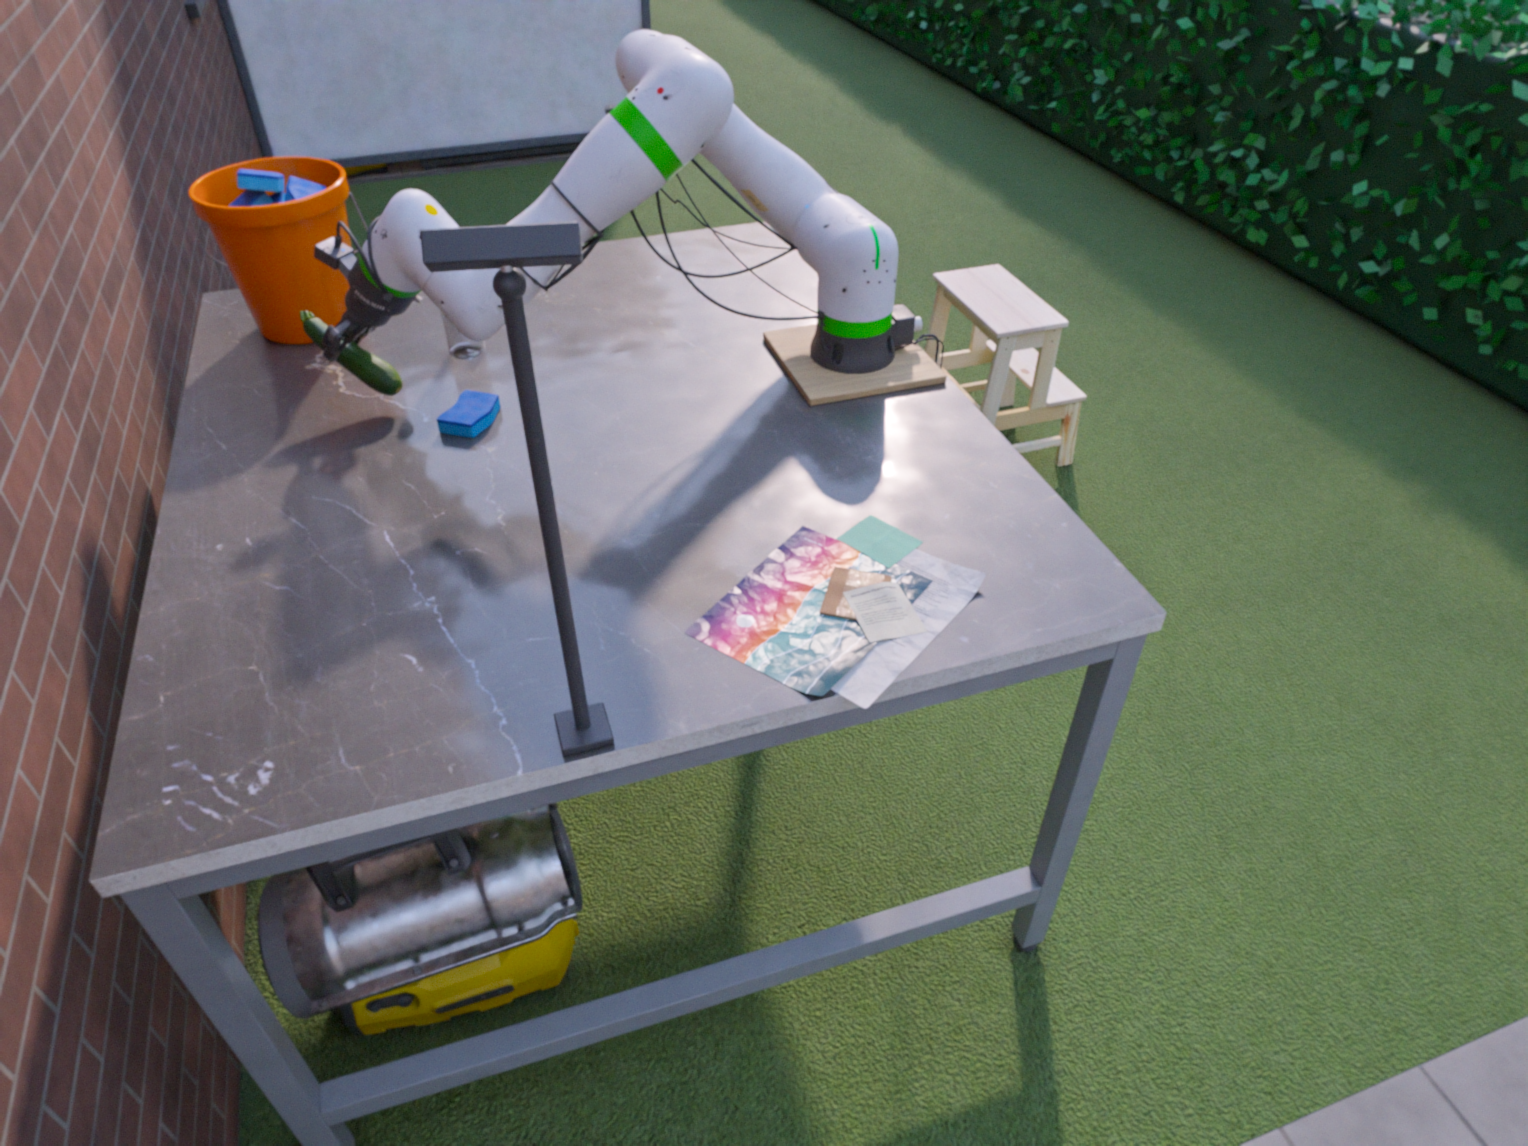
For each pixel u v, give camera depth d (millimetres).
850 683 1266
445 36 4734
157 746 1183
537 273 1504
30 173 1699
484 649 1308
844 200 1778
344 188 1830
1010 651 1311
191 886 1112
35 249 1648
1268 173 4136
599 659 1296
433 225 1481
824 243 1730
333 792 1135
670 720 1219
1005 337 2776
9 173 1606
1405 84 3540
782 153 1754
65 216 1828
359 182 4992
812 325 1962
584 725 1185
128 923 1431
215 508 1533
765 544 1475
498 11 4744
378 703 1237
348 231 1529
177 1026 1519
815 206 1783
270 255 1787
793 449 1663
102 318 1912
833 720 1295
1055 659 1368
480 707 1233
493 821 1698
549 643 1317
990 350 3222
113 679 1579
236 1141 1649
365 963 1619
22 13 1830
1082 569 1436
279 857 1128
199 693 1247
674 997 1620
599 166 1451
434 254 806
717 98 1442
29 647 1320
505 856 1650
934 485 1588
